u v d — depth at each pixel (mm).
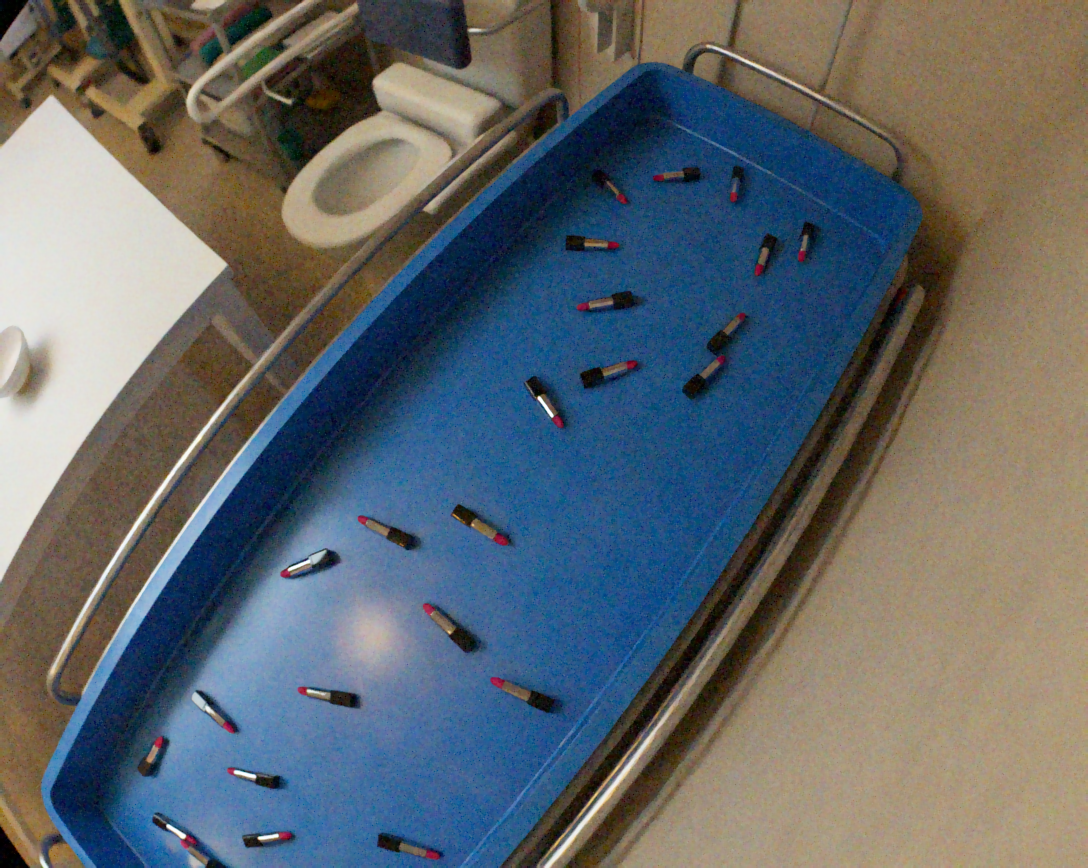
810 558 928
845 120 1148
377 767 804
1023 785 178
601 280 1102
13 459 685
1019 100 832
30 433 702
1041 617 248
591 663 874
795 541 760
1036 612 255
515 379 1030
